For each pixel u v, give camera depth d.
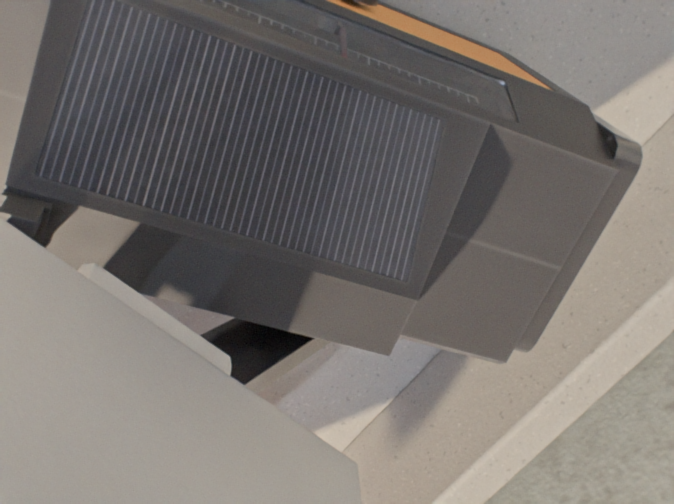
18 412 0.052
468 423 0.259
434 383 0.287
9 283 0.062
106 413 0.059
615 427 0.254
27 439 0.051
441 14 0.233
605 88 0.253
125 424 0.059
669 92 0.257
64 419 0.055
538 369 0.246
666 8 0.243
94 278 0.074
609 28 0.243
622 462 0.245
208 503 0.059
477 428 0.254
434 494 0.254
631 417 0.251
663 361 0.253
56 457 0.052
